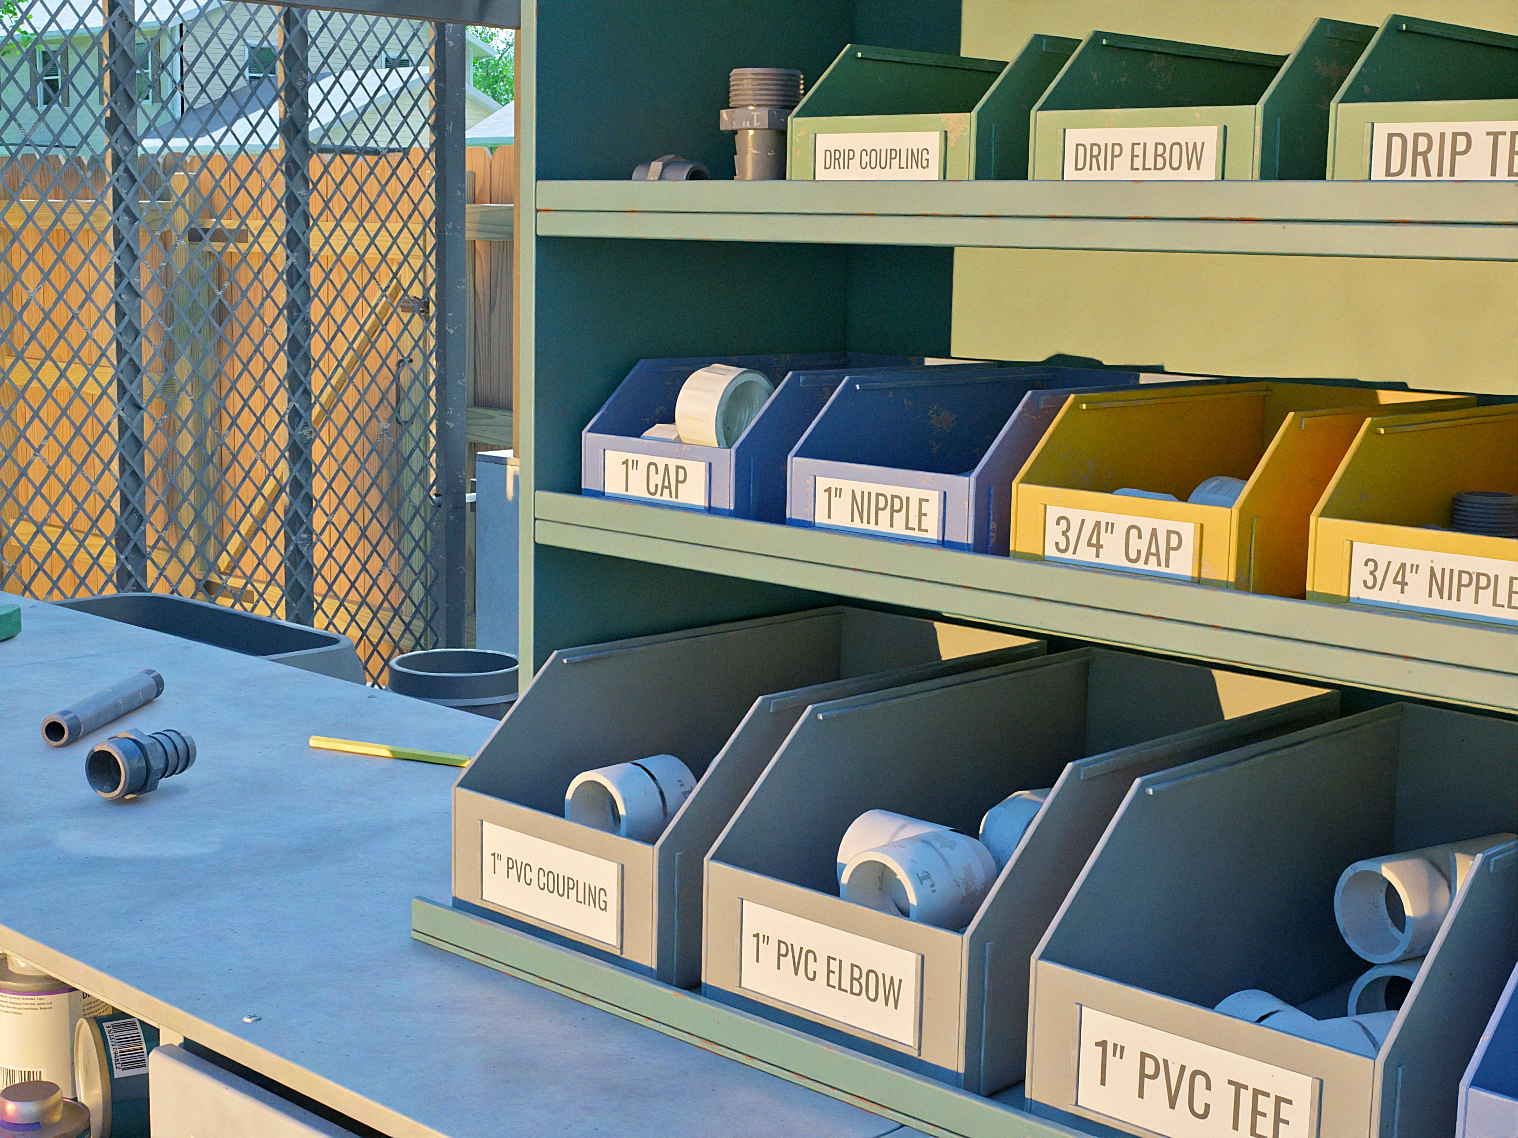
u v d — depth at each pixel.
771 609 1.179
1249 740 0.942
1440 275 0.957
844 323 1.194
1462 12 0.938
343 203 5.825
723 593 1.150
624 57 1.055
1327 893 0.942
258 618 2.437
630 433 1.072
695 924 0.943
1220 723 0.924
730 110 0.957
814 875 0.955
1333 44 0.813
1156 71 0.907
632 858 0.933
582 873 0.956
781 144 0.959
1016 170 0.895
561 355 1.049
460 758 1.346
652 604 1.113
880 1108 0.827
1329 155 0.768
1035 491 0.867
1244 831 0.885
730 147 1.114
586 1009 0.935
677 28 1.078
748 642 1.146
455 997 0.946
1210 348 1.040
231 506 6.340
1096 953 0.817
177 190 6.305
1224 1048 0.737
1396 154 0.750
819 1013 0.869
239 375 2.905
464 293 3.159
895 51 0.984
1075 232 0.817
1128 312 1.070
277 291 6.073
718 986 0.908
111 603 2.559
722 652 1.133
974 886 0.876
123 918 1.043
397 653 5.857
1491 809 0.947
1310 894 0.932
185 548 6.463
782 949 0.879
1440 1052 0.726
